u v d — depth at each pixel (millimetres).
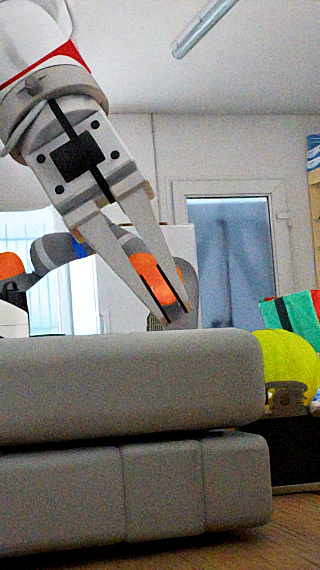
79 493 320
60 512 317
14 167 812
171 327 2976
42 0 678
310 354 938
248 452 341
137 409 329
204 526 334
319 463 441
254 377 345
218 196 5806
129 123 5692
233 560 312
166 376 334
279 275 5873
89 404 324
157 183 5689
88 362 326
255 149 5935
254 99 5589
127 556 331
